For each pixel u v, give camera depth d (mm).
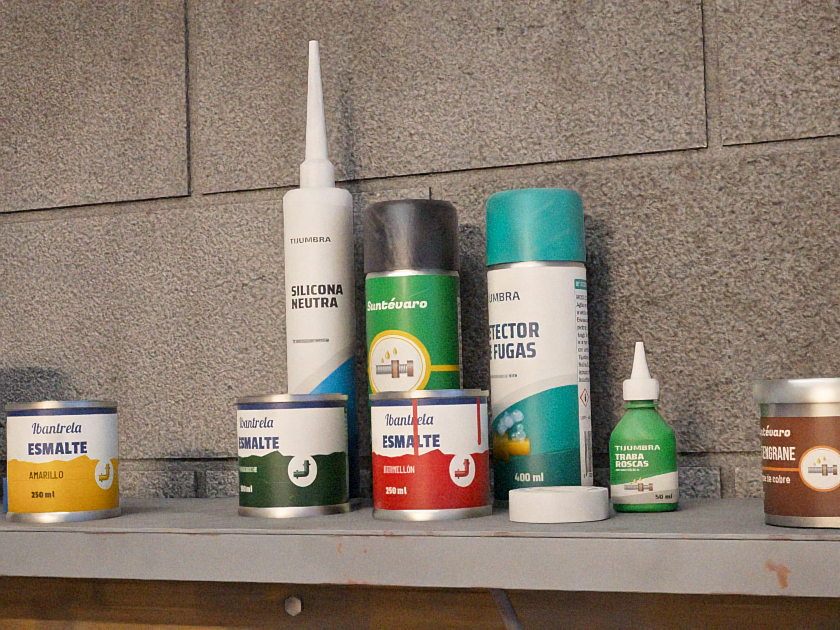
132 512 1029
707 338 1012
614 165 1046
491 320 985
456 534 819
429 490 894
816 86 990
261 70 1158
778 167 998
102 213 1216
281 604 1112
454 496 896
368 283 1020
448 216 1015
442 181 1098
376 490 917
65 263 1225
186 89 1184
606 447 1038
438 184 1099
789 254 993
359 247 1119
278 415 951
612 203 1042
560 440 960
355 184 1126
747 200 1005
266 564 866
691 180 1021
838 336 978
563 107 1059
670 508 902
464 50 1090
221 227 1168
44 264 1234
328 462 959
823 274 983
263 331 1149
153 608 1157
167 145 1188
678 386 1019
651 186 1032
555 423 960
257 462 955
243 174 1161
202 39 1180
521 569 804
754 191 1003
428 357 999
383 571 836
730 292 1007
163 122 1190
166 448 1181
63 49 1231
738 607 978
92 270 1214
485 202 1080
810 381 771
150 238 1193
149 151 1194
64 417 967
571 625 1023
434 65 1099
